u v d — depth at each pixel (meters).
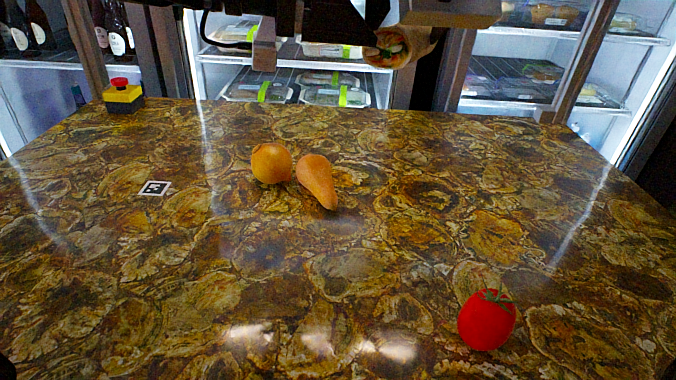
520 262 0.558
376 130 0.916
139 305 0.462
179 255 0.536
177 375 0.392
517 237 0.605
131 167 0.724
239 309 0.465
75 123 0.871
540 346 0.441
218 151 0.792
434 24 0.333
